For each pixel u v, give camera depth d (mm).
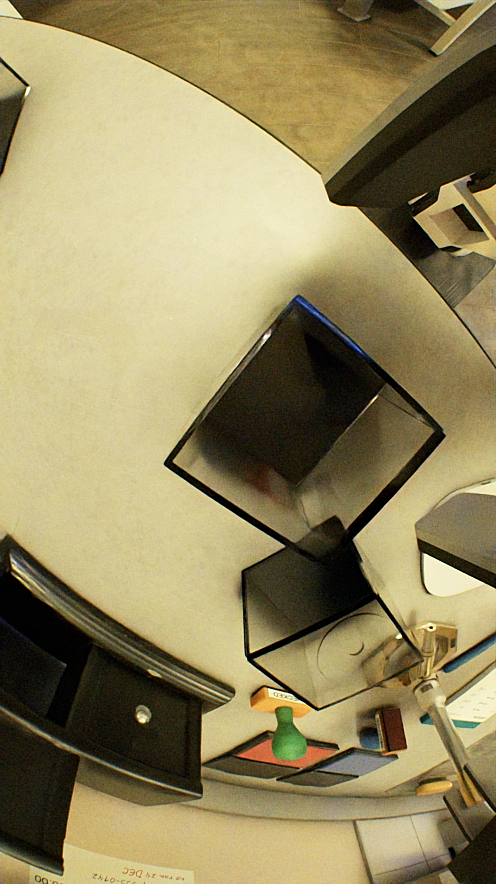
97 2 434
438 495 241
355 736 346
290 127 844
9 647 191
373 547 246
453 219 664
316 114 835
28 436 187
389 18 667
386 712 313
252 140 154
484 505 83
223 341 190
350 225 178
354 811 424
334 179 64
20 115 114
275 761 330
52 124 125
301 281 186
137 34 589
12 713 120
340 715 320
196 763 192
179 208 163
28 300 163
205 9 584
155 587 233
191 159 154
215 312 185
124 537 218
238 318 187
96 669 202
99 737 158
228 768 336
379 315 197
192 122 145
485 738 437
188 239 169
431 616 282
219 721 299
